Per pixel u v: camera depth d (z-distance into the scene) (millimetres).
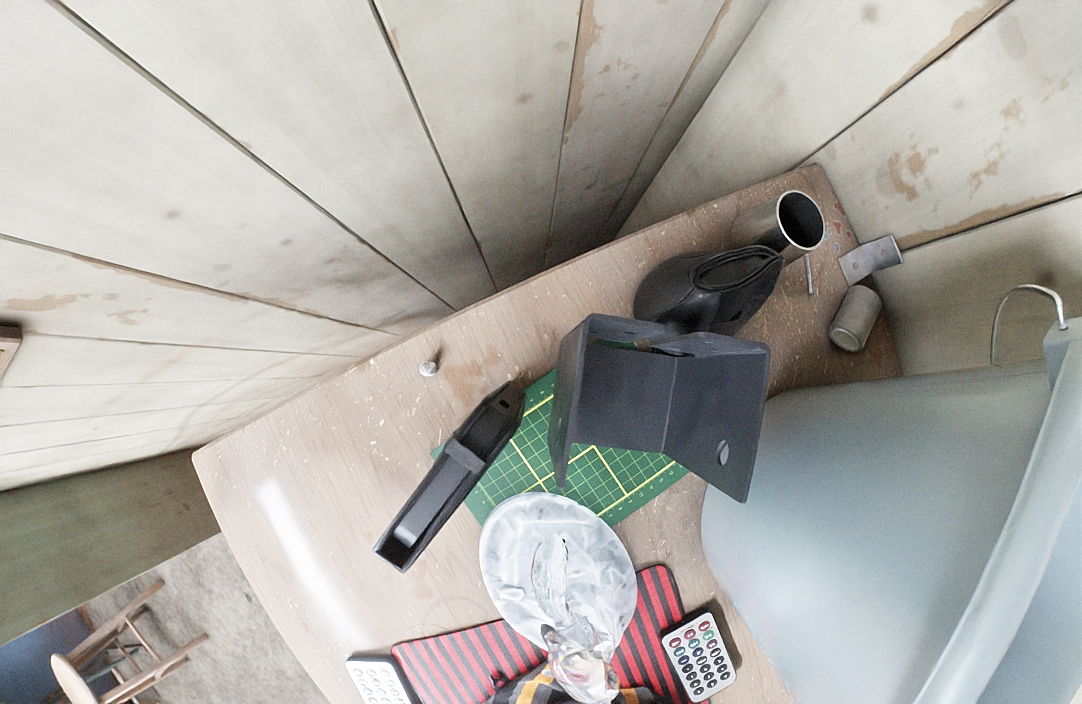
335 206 350
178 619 1131
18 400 228
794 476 186
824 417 197
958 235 198
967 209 180
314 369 927
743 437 185
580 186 599
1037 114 89
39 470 396
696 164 543
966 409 100
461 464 151
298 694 1124
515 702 292
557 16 229
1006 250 157
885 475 122
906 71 173
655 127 482
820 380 308
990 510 65
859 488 133
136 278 250
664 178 658
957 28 112
